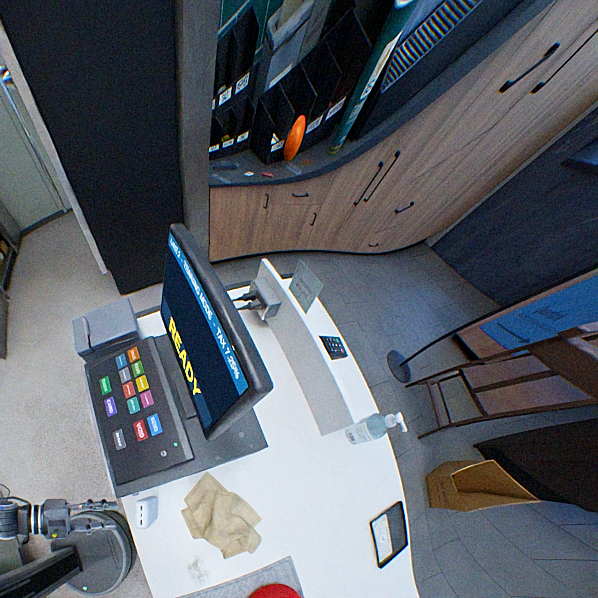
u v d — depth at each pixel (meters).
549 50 1.050
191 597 0.600
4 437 1.691
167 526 0.645
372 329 1.594
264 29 0.952
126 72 0.610
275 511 0.627
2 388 1.777
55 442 1.640
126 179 0.819
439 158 1.150
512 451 1.189
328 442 0.646
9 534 0.369
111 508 0.493
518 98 1.129
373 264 1.737
